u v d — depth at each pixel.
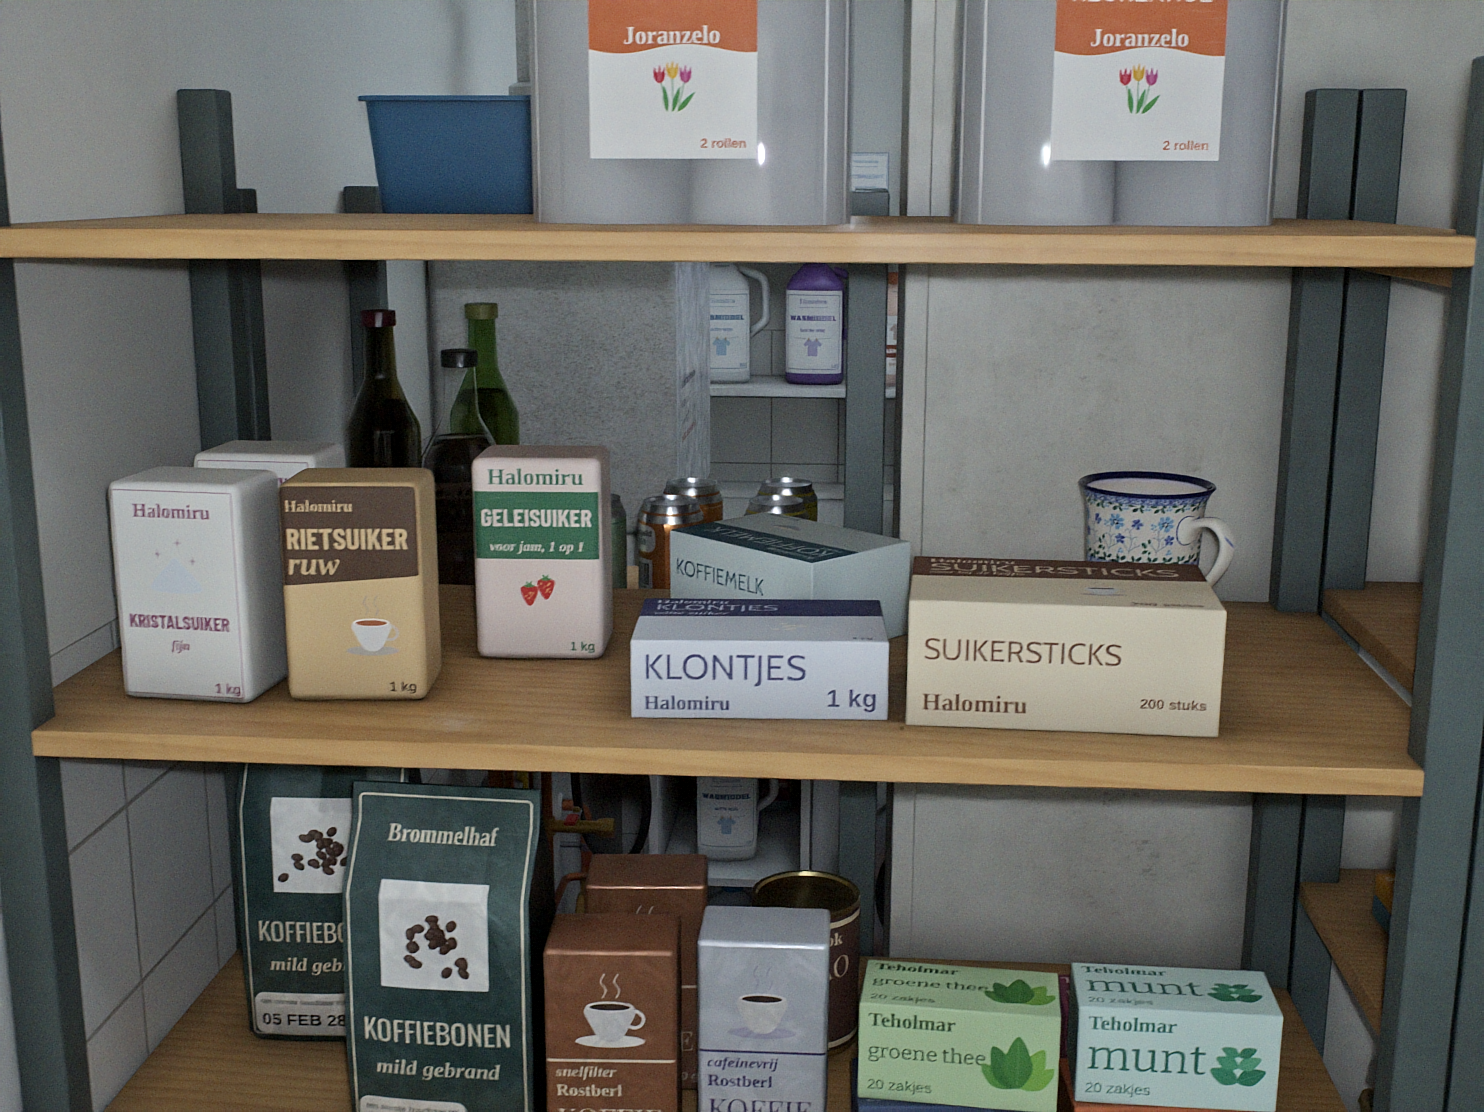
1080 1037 1.126
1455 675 0.993
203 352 1.397
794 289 3.476
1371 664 1.421
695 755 1.041
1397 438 1.377
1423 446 1.377
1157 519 1.249
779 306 3.657
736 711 1.098
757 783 3.372
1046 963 1.494
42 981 1.110
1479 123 0.934
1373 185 1.298
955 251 0.962
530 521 1.207
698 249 0.973
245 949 1.333
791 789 3.643
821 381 3.505
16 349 1.042
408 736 1.064
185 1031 1.369
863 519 1.429
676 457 2.155
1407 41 1.309
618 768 1.047
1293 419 1.342
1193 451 1.392
